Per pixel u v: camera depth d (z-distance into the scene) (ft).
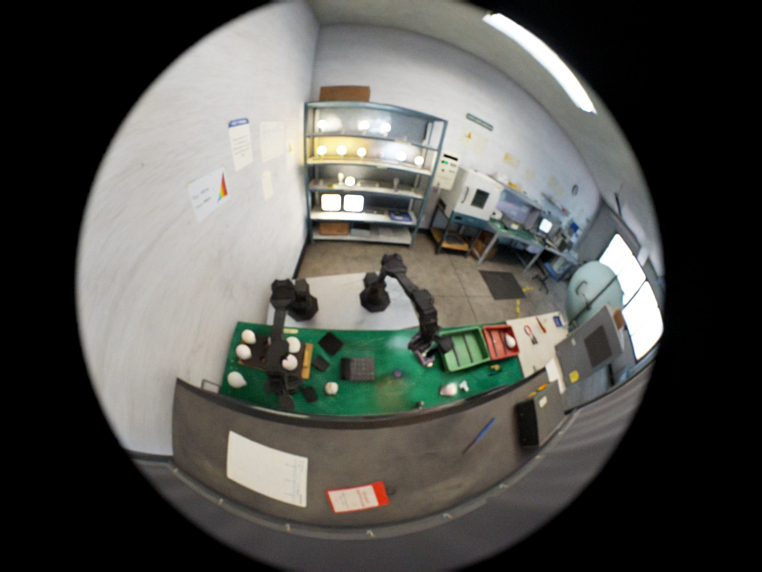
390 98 4.080
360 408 1.928
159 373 0.657
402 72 3.054
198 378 1.301
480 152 5.534
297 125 3.780
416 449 0.895
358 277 4.113
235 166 1.864
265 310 3.781
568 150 3.179
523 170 5.647
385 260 2.462
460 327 2.891
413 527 0.306
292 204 5.147
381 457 0.849
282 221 4.523
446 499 0.533
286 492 0.518
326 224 7.257
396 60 2.580
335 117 4.609
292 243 5.666
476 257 8.593
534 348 2.631
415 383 2.213
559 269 9.374
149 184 0.434
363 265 7.190
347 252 7.607
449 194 6.556
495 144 5.012
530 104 2.406
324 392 2.008
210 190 1.480
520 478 0.380
